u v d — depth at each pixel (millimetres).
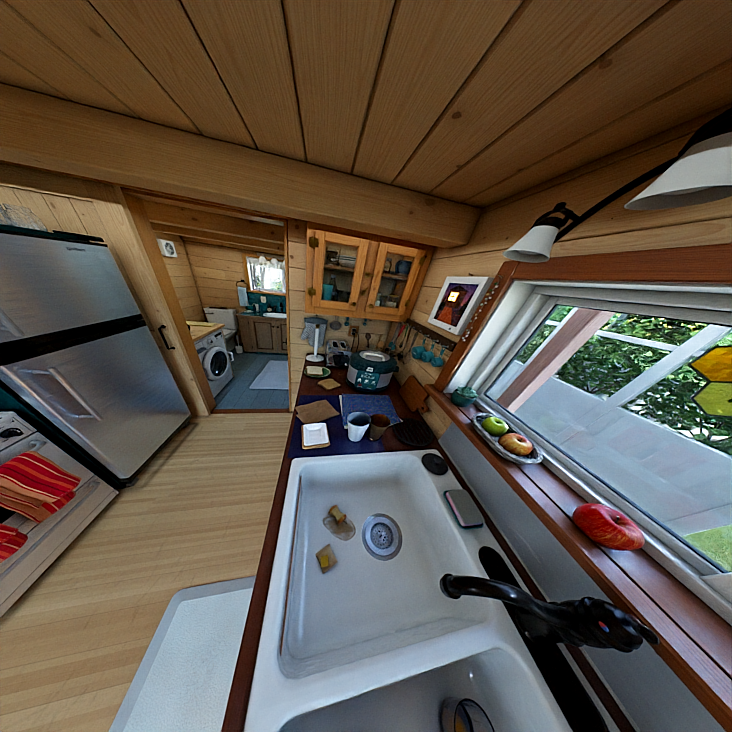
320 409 917
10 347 634
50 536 836
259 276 2876
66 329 770
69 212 884
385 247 937
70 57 349
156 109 442
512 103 317
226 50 298
